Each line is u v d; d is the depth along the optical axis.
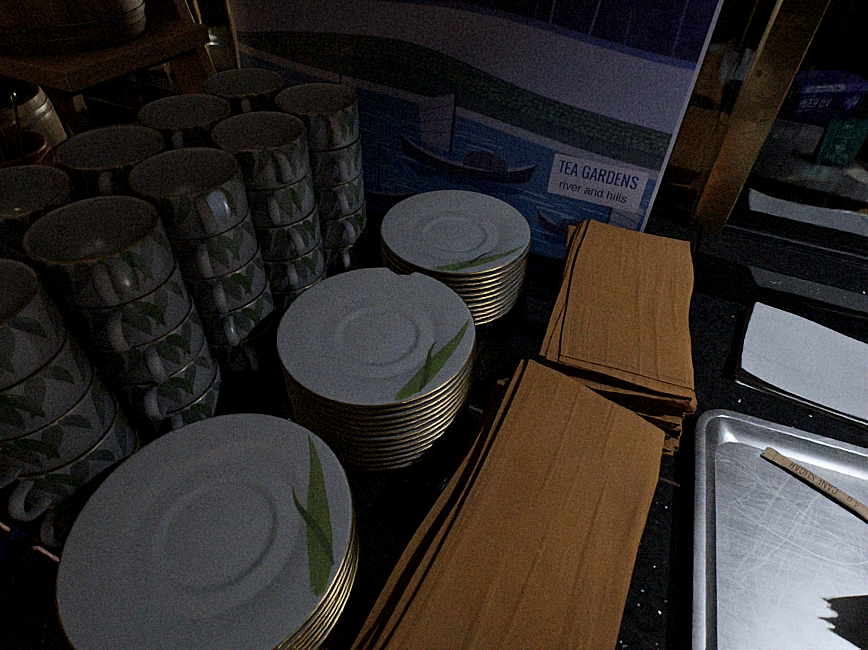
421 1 0.630
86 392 0.370
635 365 0.475
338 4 0.673
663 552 0.437
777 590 0.413
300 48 0.725
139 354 0.407
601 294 0.548
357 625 0.391
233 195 0.437
